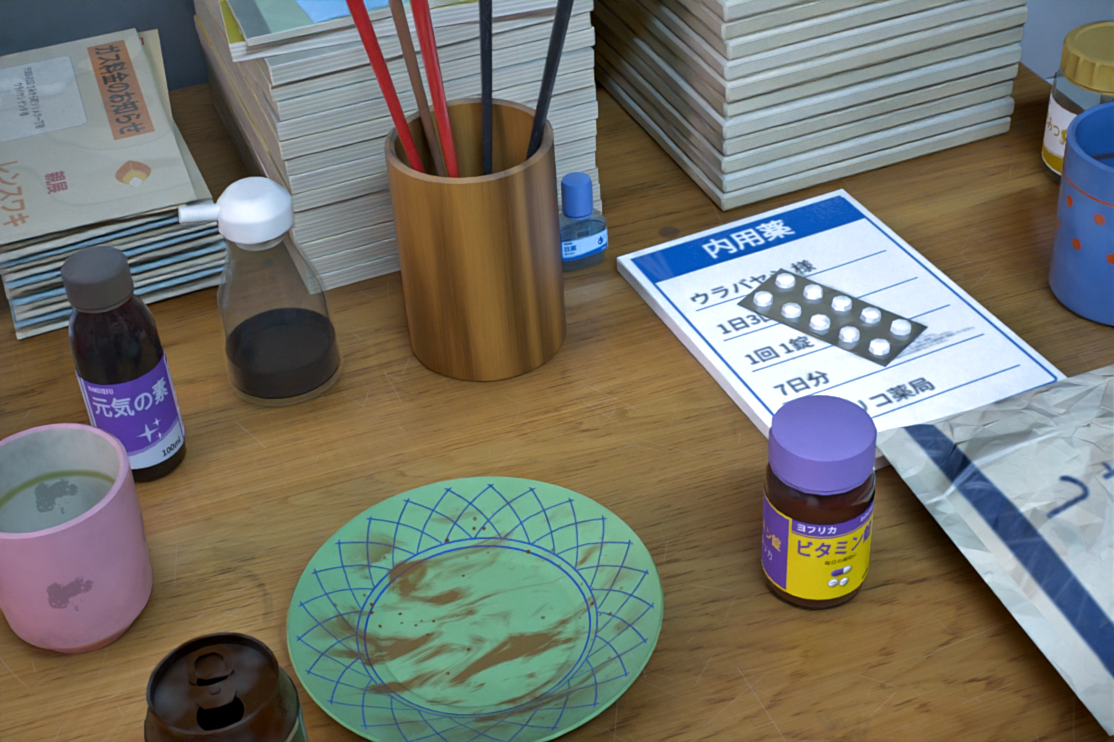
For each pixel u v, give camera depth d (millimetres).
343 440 795
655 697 652
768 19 879
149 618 705
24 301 870
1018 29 951
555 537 710
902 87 938
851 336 816
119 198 875
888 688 648
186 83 1154
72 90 983
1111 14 1411
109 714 663
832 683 652
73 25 1103
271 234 771
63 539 636
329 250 890
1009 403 731
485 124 814
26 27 1093
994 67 956
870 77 929
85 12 1101
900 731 630
